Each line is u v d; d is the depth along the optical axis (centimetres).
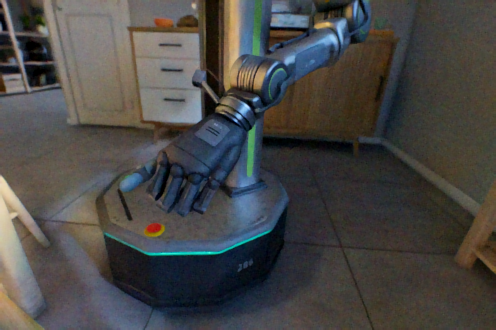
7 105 303.6
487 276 81.2
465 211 118.9
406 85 182.3
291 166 160.8
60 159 155.4
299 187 134.7
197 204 33.1
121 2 183.7
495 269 71.4
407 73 181.8
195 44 153.8
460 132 128.6
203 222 60.8
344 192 131.6
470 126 122.3
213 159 32.1
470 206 117.9
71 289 70.3
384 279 79.0
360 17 50.5
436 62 150.4
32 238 88.5
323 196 126.8
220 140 33.5
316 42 44.9
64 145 178.8
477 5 120.8
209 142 32.8
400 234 100.6
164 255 53.4
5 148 168.8
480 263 86.7
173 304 59.6
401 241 96.6
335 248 91.6
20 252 56.0
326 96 161.8
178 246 53.3
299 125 171.4
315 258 86.5
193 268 55.6
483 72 116.0
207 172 31.5
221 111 35.6
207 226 59.5
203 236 56.1
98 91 215.4
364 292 74.2
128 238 54.9
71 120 227.4
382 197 128.4
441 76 145.3
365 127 168.5
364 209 117.0
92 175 136.9
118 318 63.3
